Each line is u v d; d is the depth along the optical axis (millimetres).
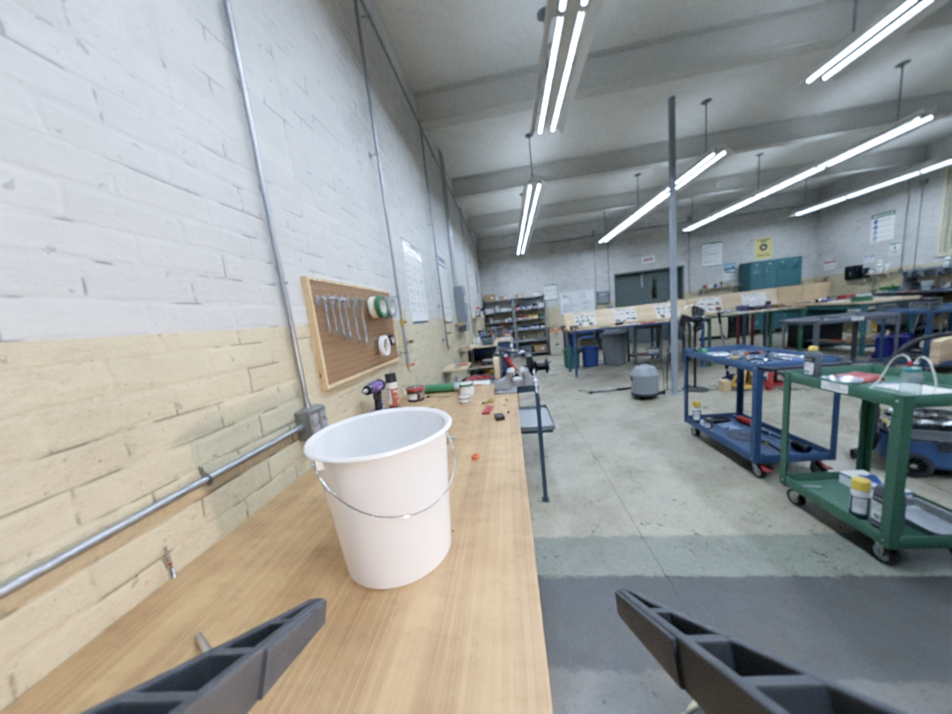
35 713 425
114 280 607
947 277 6097
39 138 524
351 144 1687
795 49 2835
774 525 1798
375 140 1898
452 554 627
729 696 51
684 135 4764
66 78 565
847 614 1283
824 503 1695
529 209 5246
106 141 615
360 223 1708
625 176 6081
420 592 547
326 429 662
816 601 1348
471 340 6154
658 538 1801
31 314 497
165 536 653
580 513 2095
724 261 8892
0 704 436
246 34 1007
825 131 4650
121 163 636
